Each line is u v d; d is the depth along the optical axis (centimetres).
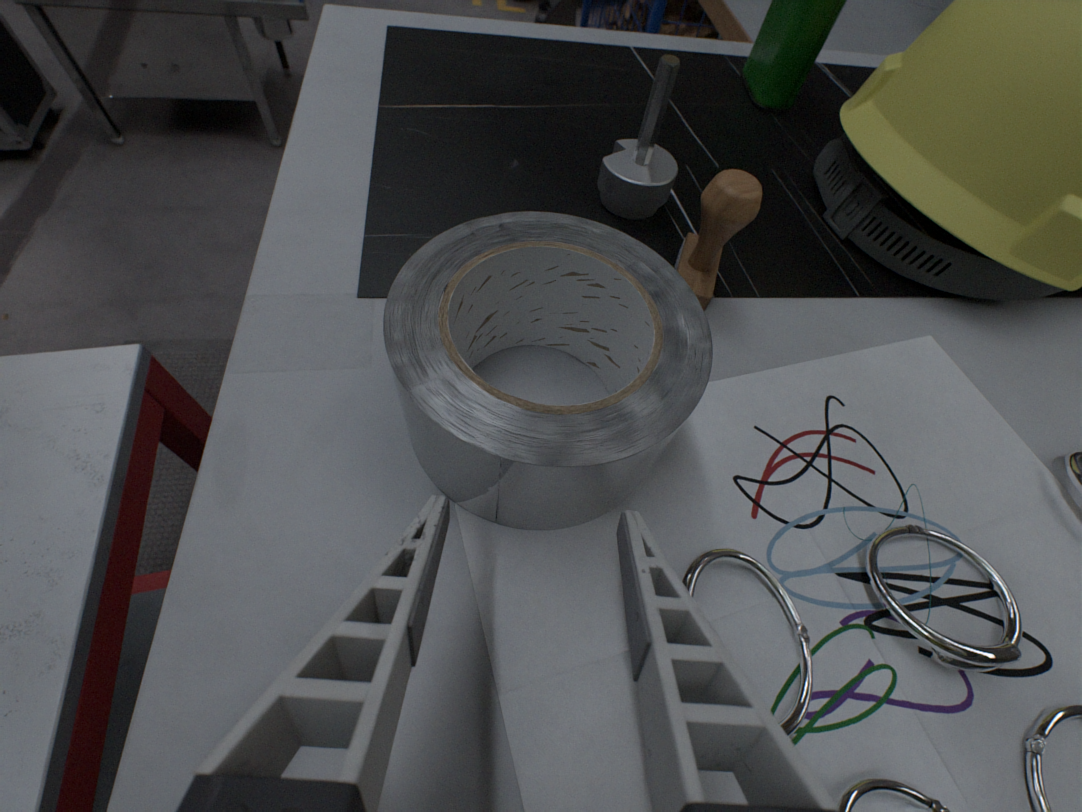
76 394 39.5
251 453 20.3
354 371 23.0
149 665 16.1
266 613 17.3
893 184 28.5
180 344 138.4
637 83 40.8
